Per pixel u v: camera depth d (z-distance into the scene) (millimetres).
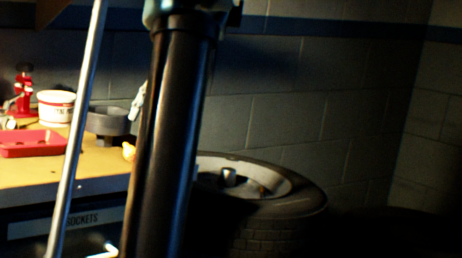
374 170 2672
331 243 2645
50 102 1404
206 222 1400
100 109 1318
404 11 2477
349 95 2429
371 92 2504
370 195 2709
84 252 1148
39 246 1088
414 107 2664
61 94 1458
